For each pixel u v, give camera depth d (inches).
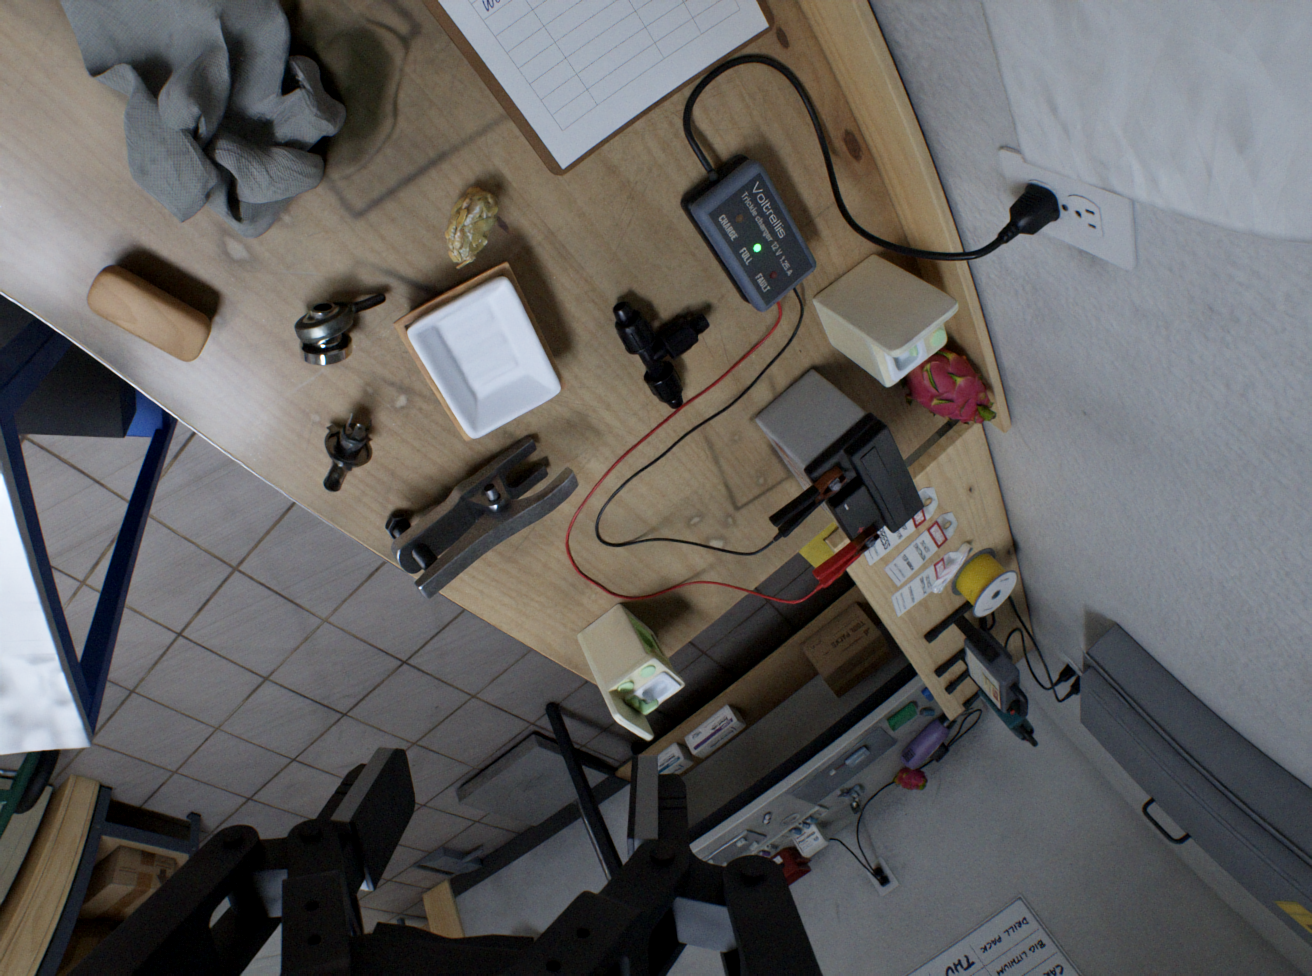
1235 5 5.87
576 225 21.21
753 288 22.97
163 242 16.40
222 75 13.75
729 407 27.67
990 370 28.30
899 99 19.27
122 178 15.02
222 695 70.52
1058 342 22.68
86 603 57.22
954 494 37.81
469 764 94.52
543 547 28.35
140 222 15.82
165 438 43.21
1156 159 7.72
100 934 68.28
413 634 76.23
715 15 18.44
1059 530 35.24
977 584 42.07
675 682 30.65
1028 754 75.36
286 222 17.66
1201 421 17.57
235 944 4.72
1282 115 6.15
